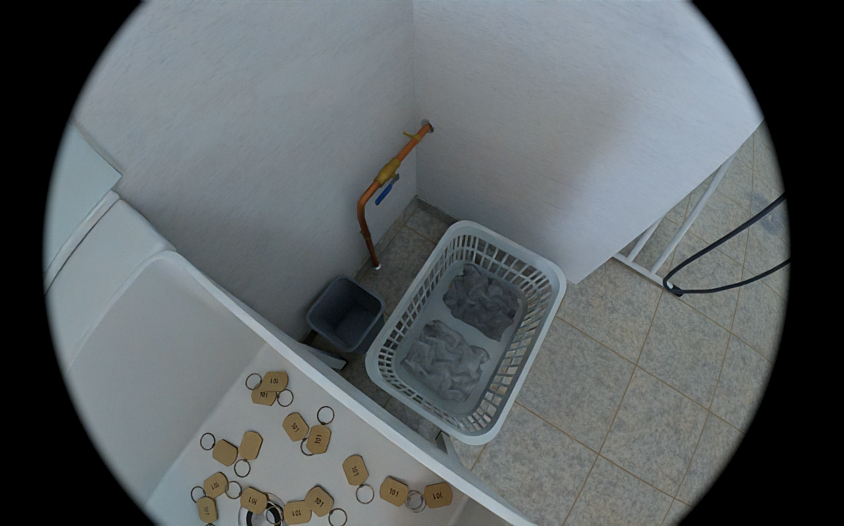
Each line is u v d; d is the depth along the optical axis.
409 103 0.857
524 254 0.988
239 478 0.492
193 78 0.362
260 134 0.502
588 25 0.484
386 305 1.175
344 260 1.030
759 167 1.444
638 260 1.235
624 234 0.803
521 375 0.838
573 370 1.075
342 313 1.127
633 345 1.103
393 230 1.239
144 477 0.438
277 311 0.838
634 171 0.648
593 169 0.710
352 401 0.261
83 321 0.287
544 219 0.950
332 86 0.581
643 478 0.925
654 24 0.420
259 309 0.760
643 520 0.868
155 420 0.418
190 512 0.464
